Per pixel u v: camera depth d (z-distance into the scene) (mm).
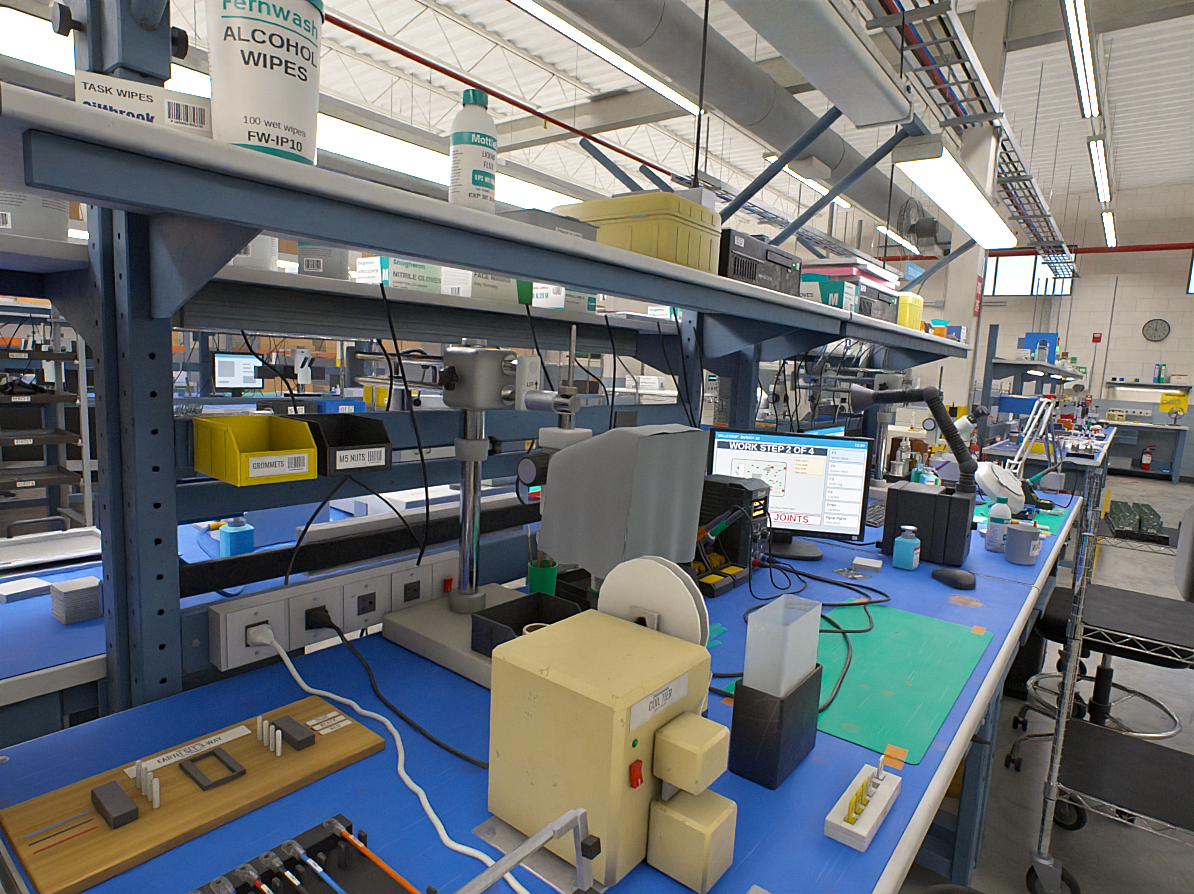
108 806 684
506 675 704
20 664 942
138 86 694
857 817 746
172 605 951
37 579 1224
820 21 1216
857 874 687
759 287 1474
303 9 687
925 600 1555
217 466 890
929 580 1712
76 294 1025
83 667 963
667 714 681
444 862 673
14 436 3200
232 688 988
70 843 650
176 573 950
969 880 1775
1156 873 1938
